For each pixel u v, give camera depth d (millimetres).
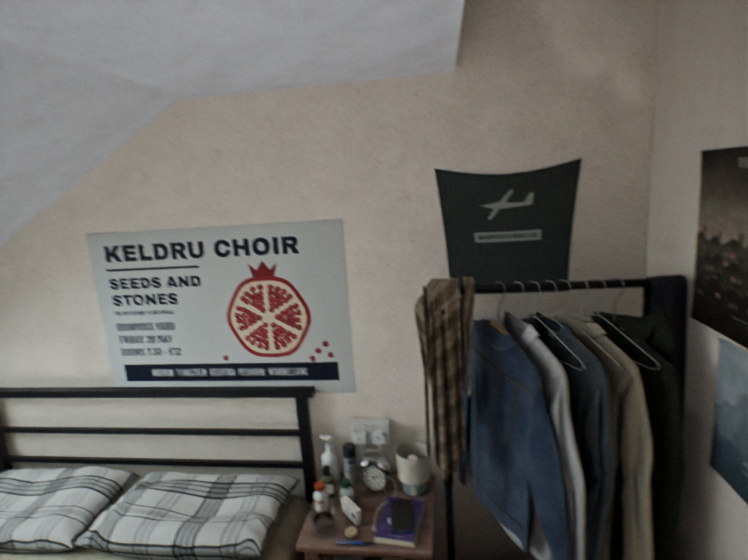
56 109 1332
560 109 1515
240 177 1709
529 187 1573
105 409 1999
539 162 1556
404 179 1629
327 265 1729
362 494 1740
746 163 1036
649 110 1480
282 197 1702
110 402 1988
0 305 1966
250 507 1642
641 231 1556
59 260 1883
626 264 1584
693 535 1333
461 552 1900
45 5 830
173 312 1856
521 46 1493
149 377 1933
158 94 1583
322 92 1607
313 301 1765
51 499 1764
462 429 1421
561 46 1477
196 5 877
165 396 1865
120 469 2053
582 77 1487
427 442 1440
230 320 1828
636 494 1228
